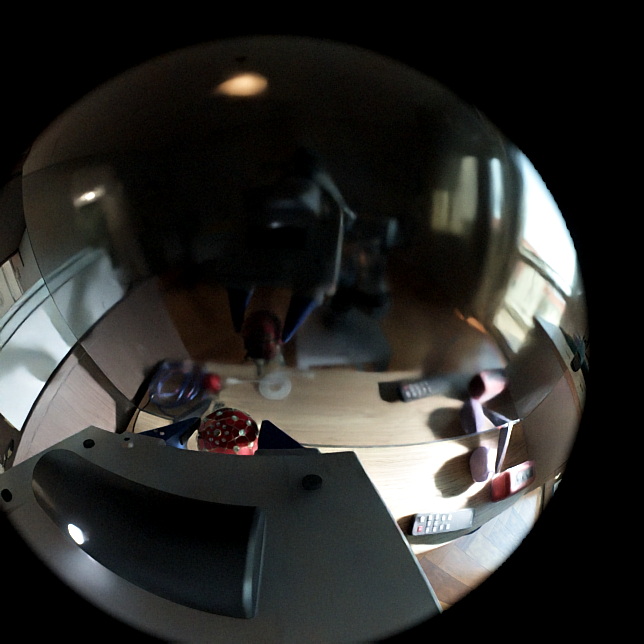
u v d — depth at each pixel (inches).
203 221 3.27
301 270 3.74
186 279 4.32
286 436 3.98
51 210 2.46
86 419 11.47
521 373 3.67
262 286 4.17
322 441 9.94
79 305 5.78
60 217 2.80
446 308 3.43
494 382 4.51
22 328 5.45
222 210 3.08
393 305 3.81
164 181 2.61
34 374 6.60
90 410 12.10
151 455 2.26
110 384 14.86
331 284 3.83
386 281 3.48
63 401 9.28
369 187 2.31
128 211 3.07
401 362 4.91
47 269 4.47
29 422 5.26
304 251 3.45
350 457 2.31
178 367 7.15
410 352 4.59
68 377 10.08
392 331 4.28
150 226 3.38
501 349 3.49
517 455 5.60
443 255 2.67
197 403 9.19
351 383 5.93
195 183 2.68
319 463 2.27
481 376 4.51
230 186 2.72
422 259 2.91
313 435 9.45
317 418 7.97
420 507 7.72
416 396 5.89
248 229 3.31
